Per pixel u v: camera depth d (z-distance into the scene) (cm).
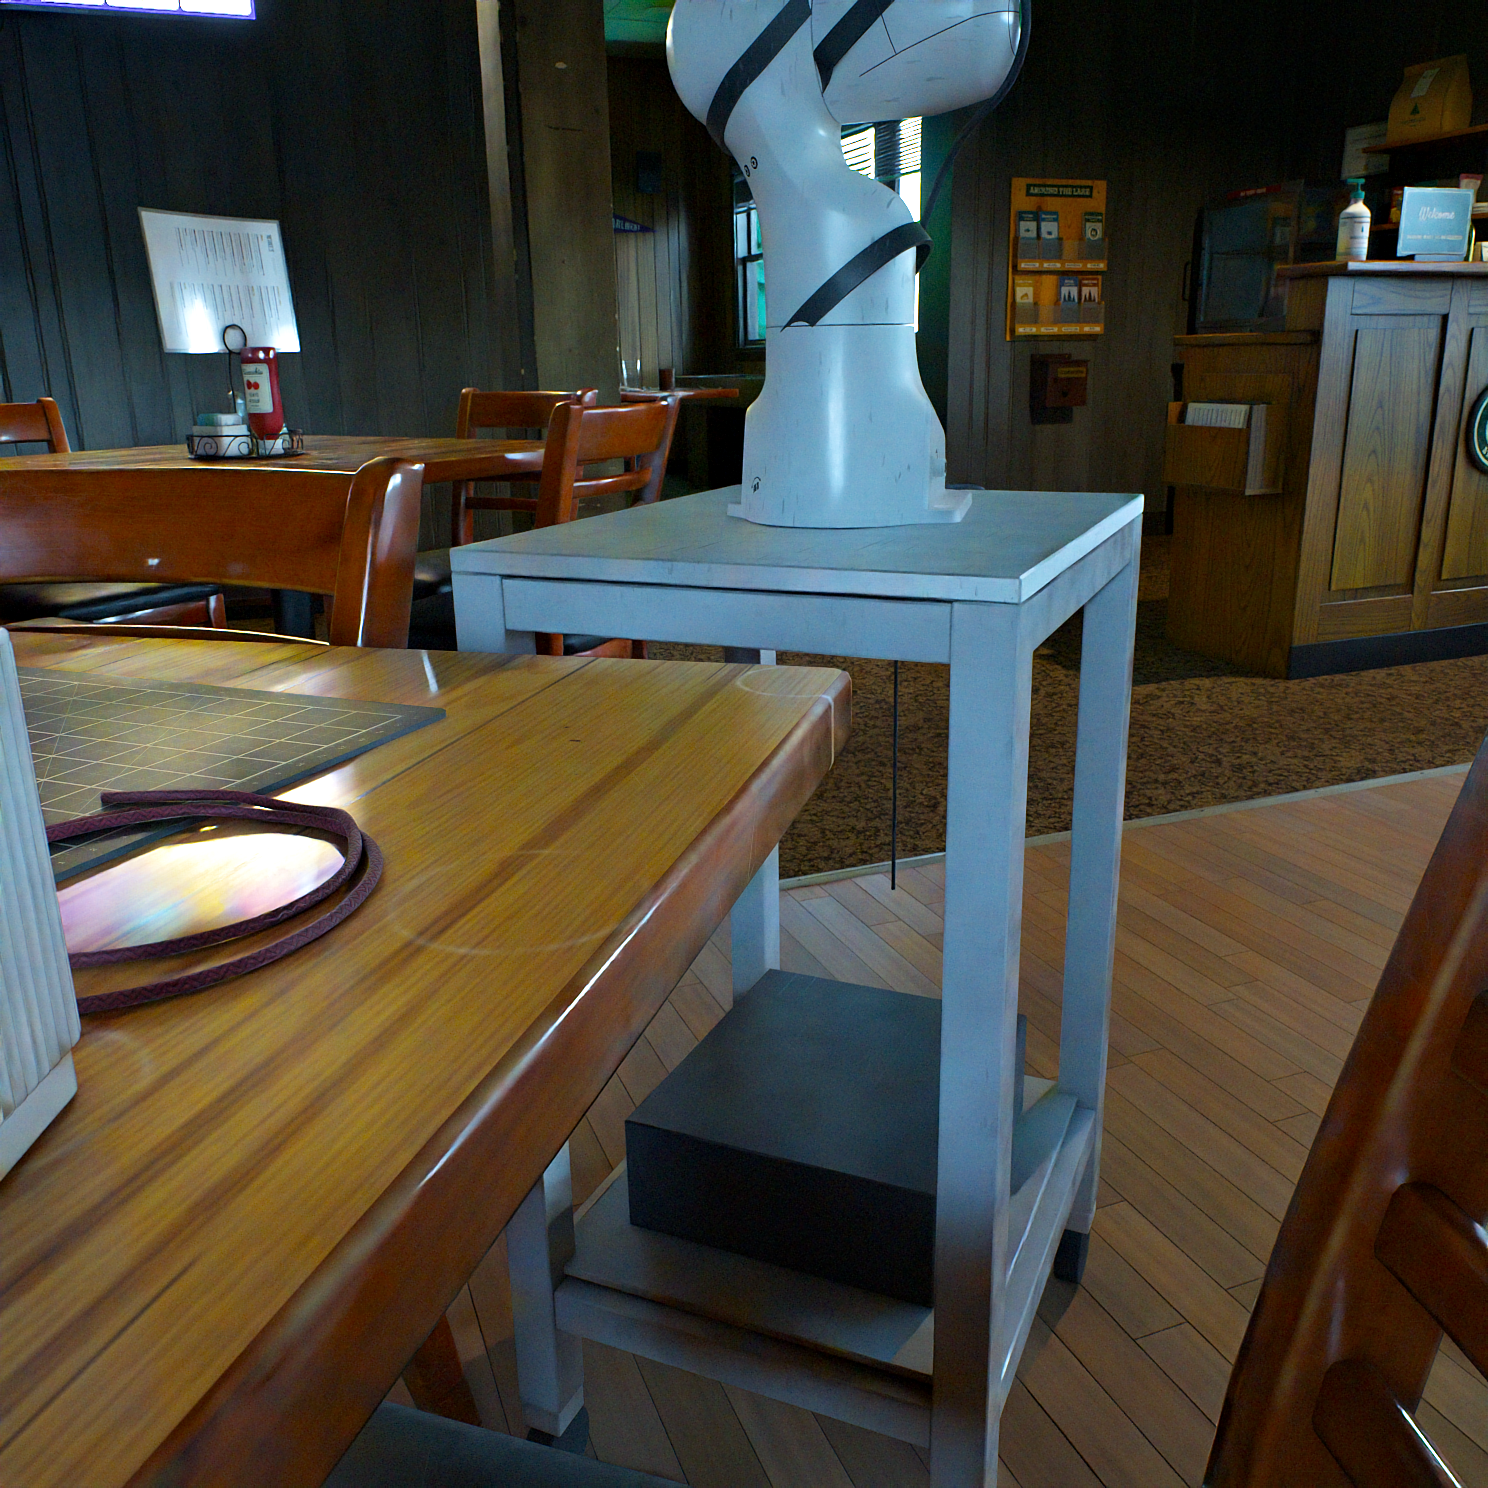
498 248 356.1
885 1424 93.4
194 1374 21.6
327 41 477.1
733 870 48.4
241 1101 29.5
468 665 71.5
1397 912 220.0
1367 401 359.2
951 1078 83.4
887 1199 98.1
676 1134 104.8
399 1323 26.2
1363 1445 41.7
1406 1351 43.7
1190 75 609.3
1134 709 346.5
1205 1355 124.1
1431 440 371.4
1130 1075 172.2
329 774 53.0
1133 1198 147.2
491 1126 29.7
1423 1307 43.2
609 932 37.9
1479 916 39.7
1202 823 262.8
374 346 509.3
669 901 41.3
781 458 96.0
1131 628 114.8
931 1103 108.2
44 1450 20.1
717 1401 119.7
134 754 55.2
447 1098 29.5
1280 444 362.9
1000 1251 87.5
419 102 493.3
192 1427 20.6
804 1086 111.0
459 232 510.2
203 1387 21.3
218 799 48.8
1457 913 40.2
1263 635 380.8
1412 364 361.7
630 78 982.6
